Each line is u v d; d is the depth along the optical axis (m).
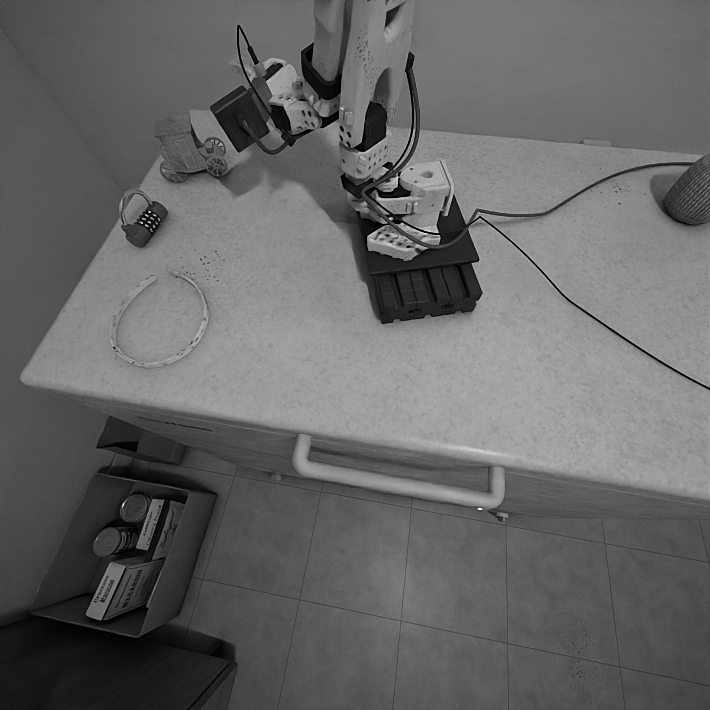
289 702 0.915
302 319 0.434
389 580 1.029
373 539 1.077
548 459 0.357
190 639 0.975
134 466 1.182
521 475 0.418
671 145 0.651
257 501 1.128
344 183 0.390
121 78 0.710
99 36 0.647
